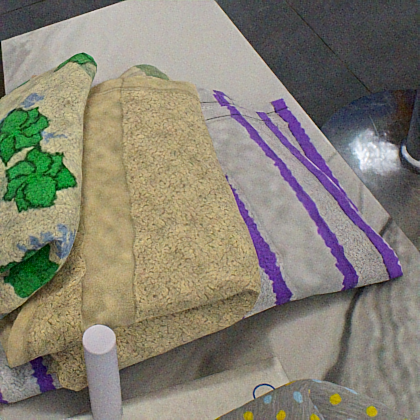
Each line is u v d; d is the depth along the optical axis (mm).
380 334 628
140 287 580
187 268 585
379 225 681
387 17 1889
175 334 592
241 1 1952
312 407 553
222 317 595
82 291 588
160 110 660
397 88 1771
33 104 657
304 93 1781
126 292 580
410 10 1896
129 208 615
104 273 591
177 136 644
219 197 616
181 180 621
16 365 593
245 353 627
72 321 581
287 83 1800
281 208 643
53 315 588
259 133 696
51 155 617
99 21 837
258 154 672
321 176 682
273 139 703
